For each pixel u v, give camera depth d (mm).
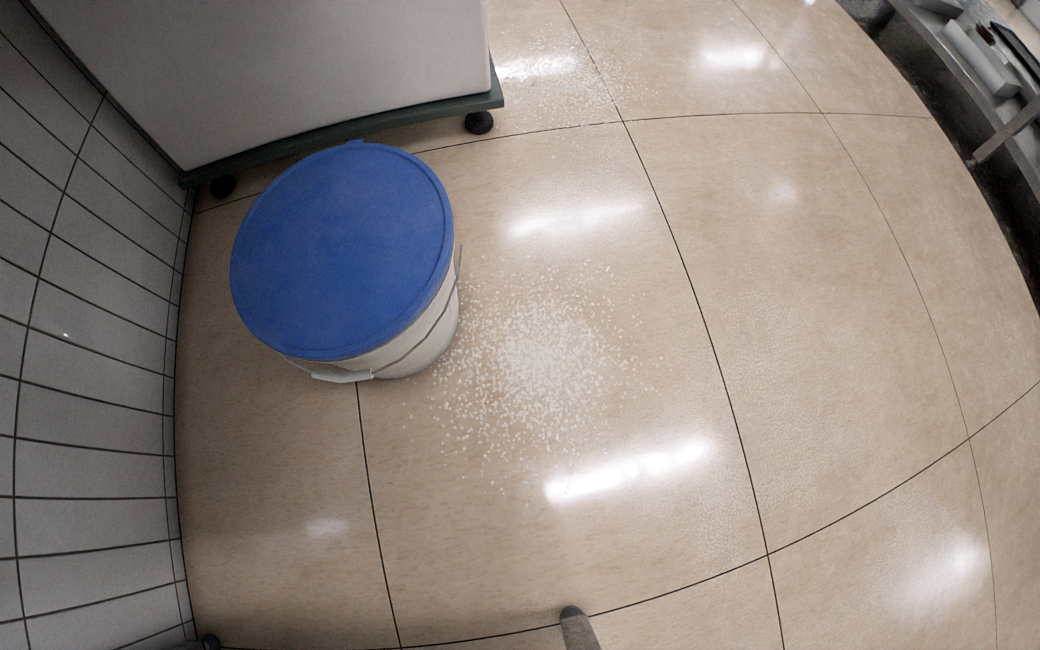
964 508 547
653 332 695
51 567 296
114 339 526
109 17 363
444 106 736
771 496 593
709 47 974
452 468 623
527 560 573
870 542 549
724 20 1032
